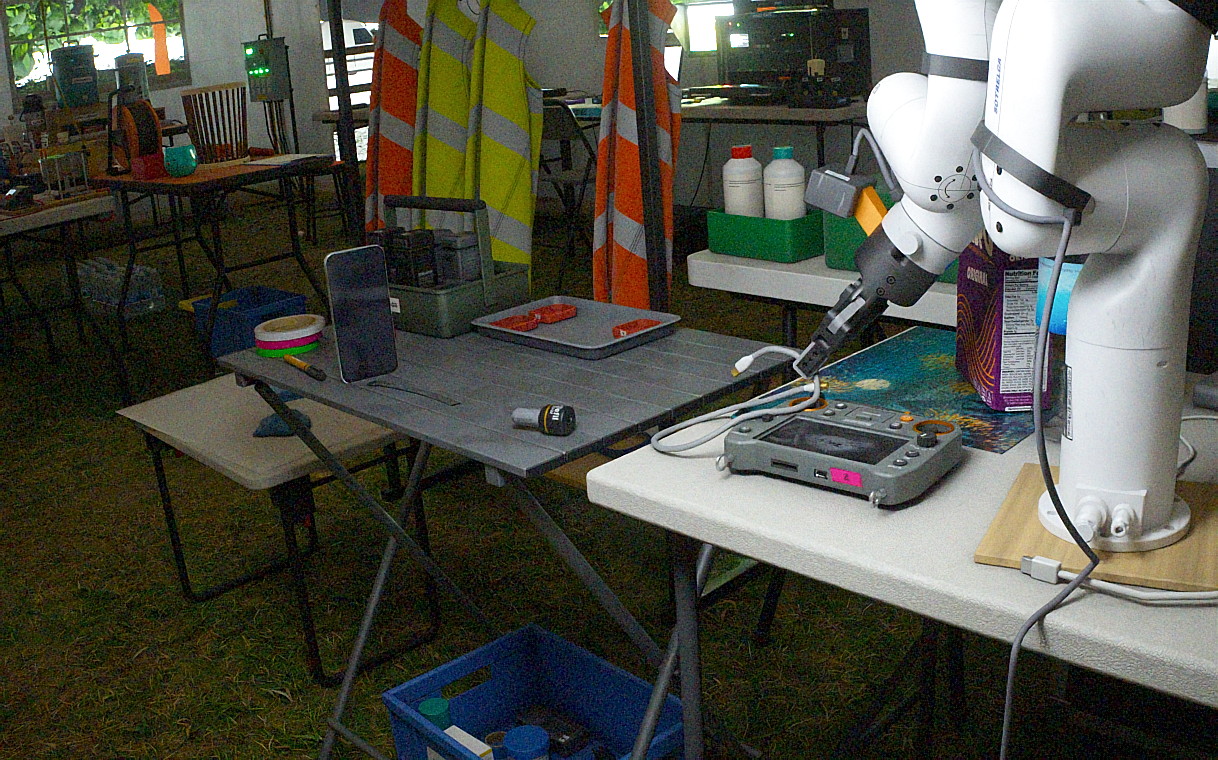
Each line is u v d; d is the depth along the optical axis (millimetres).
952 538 880
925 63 836
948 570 831
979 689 1842
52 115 7292
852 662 1955
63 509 2899
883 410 1069
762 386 1413
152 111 4095
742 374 1327
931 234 982
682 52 5448
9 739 1863
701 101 4829
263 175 3760
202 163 4033
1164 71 690
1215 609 727
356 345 1408
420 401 1325
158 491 3010
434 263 1646
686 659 1125
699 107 4611
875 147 1004
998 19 729
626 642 2110
